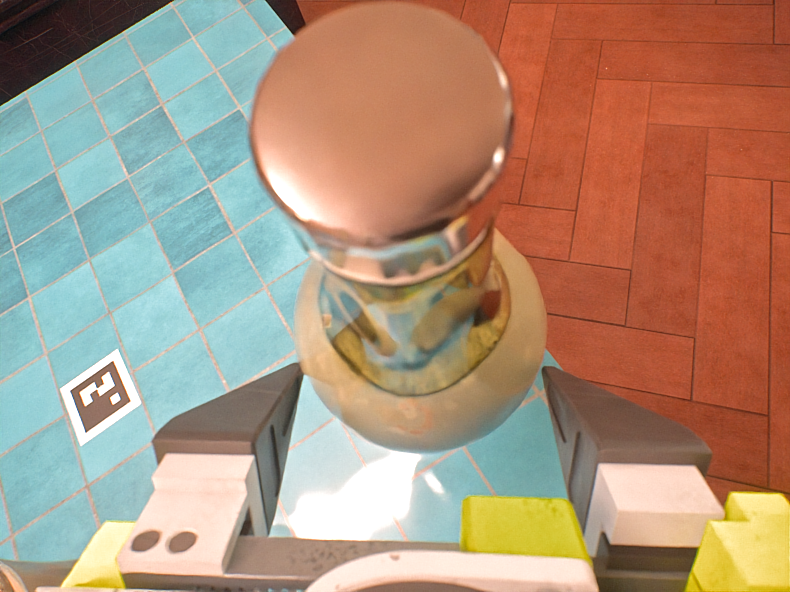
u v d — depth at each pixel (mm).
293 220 56
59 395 394
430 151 55
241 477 126
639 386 1012
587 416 144
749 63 1231
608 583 123
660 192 1153
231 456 133
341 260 62
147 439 366
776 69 1211
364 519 318
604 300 1088
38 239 458
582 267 1124
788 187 1101
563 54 1348
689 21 1310
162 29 533
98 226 450
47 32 767
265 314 385
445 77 56
